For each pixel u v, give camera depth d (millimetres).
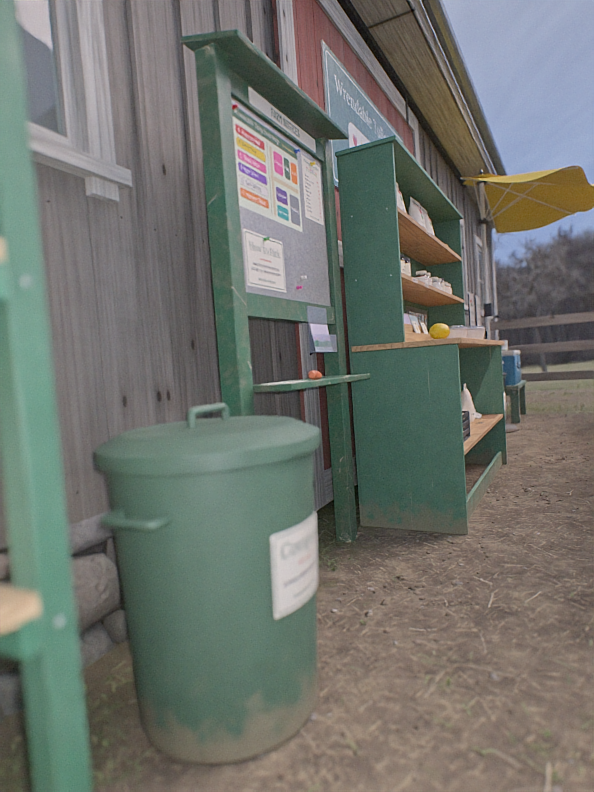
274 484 979
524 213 5282
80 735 602
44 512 572
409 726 1054
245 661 969
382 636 1406
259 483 959
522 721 1046
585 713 1056
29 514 559
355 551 2055
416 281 2428
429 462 2202
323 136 2109
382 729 1051
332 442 2165
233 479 937
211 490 928
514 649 1301
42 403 575
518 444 4168
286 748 1017
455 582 1702
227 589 950
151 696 1014
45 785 584
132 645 1054
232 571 949
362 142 3235
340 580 1790
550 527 2173
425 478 2216
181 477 925
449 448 2158
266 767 972
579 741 982
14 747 1075
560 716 1052
